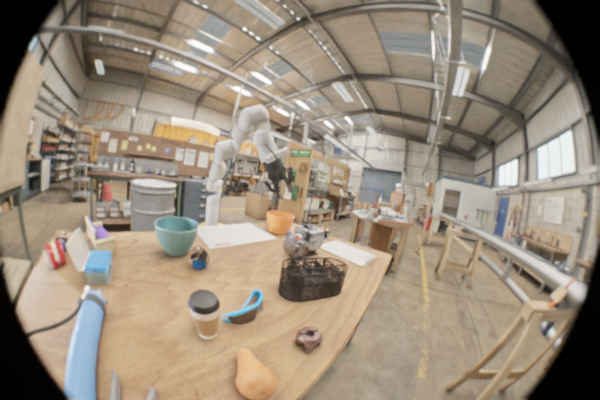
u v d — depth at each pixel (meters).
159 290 0.338
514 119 2.260
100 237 0.344
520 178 2.563
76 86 2.010
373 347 0.944
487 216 4.408
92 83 2.991
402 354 0.817
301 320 0.384
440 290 1.706
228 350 0.245
